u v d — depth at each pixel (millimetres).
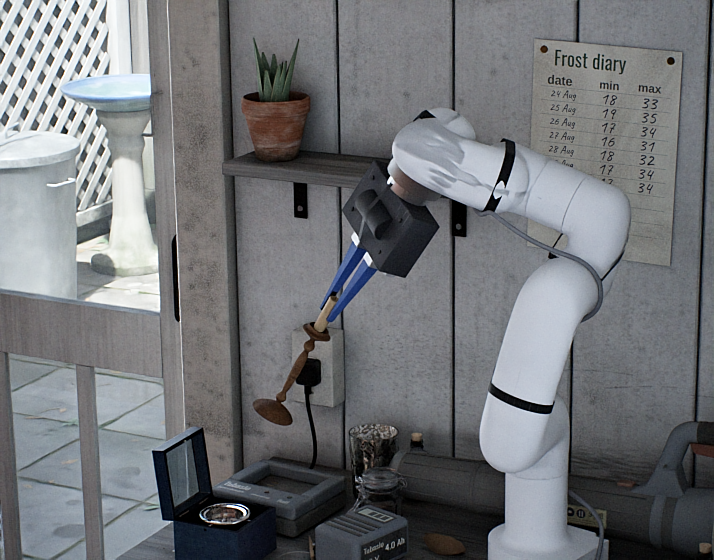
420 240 2404
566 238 2666
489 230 2723
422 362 2831
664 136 2560
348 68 2765
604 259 2322
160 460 2585
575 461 2751
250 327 2962
